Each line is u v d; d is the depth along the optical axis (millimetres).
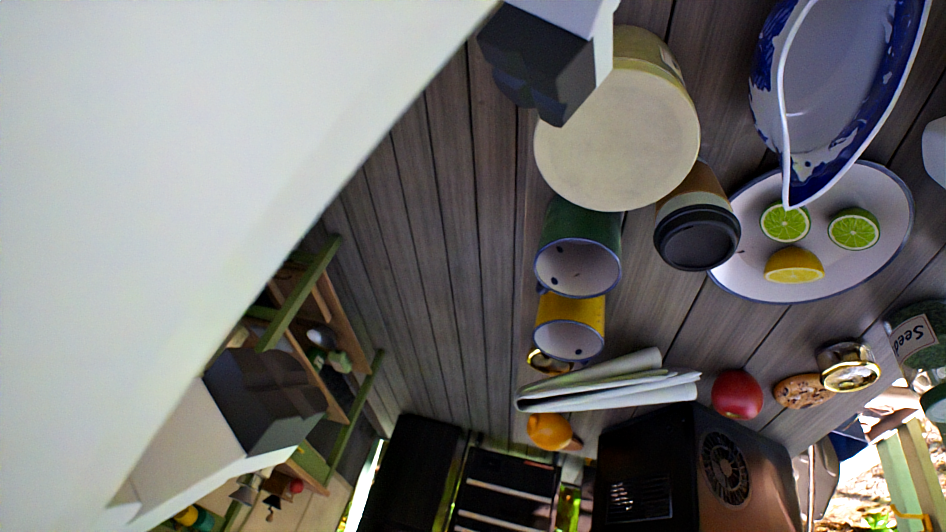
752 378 546
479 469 2891
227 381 71
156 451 59
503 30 68
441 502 2752
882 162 320
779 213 362
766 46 254
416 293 2045
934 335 364
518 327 2015
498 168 1401
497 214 1545
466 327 2137
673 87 245
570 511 4131
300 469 1744
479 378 2497
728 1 280
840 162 253
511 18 68
